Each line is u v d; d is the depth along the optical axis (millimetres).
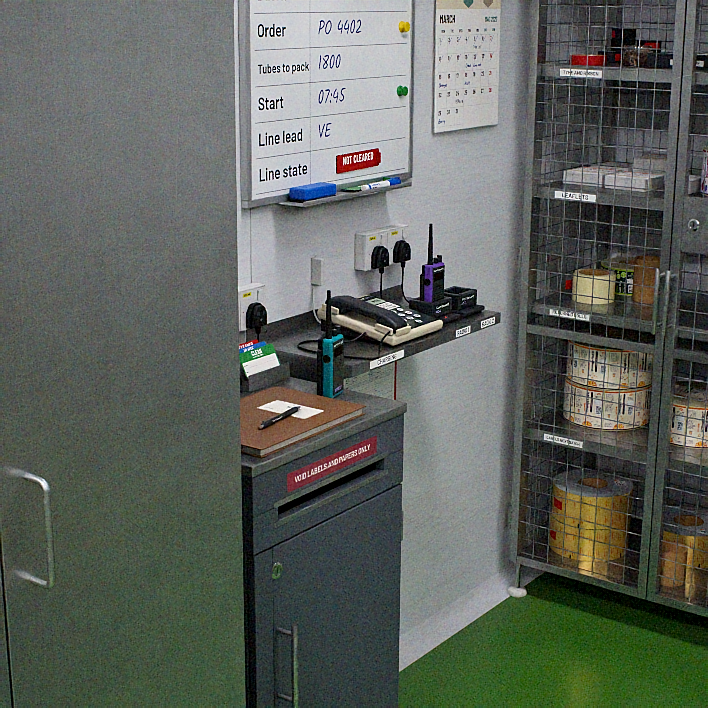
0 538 1632
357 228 3078
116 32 1648
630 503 3804
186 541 1912
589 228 4026
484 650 3568
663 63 3387
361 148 3013
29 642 1696
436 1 3167
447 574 3680
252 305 2751
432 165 3288
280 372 2650
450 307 3033
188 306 1835
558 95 3749
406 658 3511
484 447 3731
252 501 2203
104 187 1674
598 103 3830
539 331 3632
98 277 1691
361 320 2858
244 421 2358
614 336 3523
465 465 3662
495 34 3404
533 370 3894
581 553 3789
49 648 1726
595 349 3681
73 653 1763
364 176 3040
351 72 2938
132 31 1669
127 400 1769
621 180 3519
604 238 3967
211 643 1995
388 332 2786
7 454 1617
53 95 1584
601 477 3893
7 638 1668
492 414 3738
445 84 3254
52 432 1671
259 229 2798
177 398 1848
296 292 2933
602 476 3901
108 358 1729
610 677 3427
